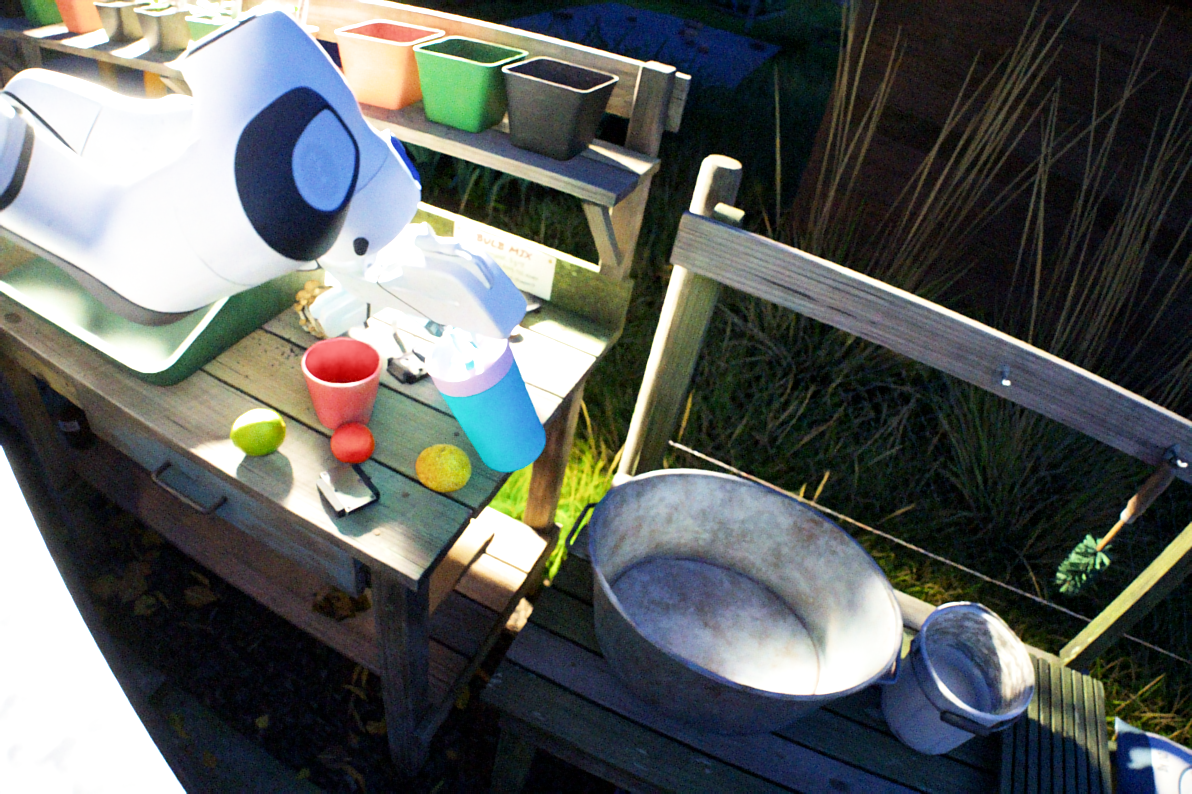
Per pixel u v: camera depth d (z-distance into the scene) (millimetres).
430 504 865
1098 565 979
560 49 1044
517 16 7539
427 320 621
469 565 1476
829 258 2759
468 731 1446
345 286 606
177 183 338
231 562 1362
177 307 395
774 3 11543
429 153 3152
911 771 1015
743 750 1016
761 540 1192
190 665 1419
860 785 988
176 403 913
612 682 1077
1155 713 1641
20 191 294
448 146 952
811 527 1132
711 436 2328
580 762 1035
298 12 1060
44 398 1528
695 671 865
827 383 2564
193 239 346
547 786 1380
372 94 1006
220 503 906
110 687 556
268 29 361
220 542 1390
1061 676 1146
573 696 1047
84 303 1037
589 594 1203
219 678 1414
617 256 1130
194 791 1087
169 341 1003
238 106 343
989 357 946
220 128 337
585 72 972
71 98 611
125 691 1195
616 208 1112
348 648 1272
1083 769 987
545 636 1123
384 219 466
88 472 1449
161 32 1105
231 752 1291
